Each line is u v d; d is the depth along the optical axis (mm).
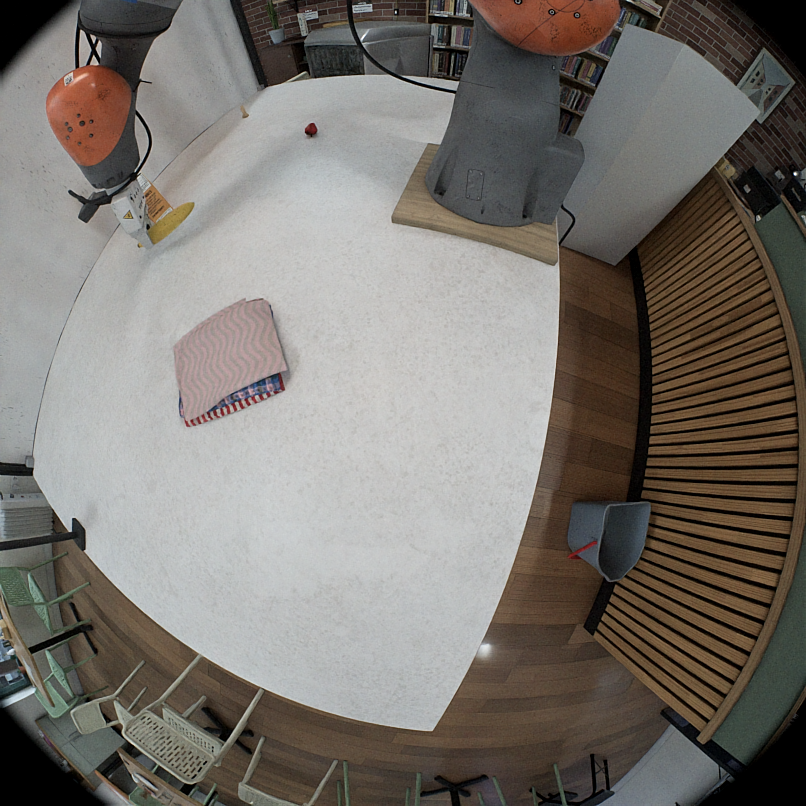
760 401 422
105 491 307
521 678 829
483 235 388
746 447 453
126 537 290
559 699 757
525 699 781
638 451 1068
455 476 326
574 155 261
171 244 427
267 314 358
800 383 251
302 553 302
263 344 336
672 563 606
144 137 386
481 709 779
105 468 317
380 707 237
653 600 598
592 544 796
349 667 259
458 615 281
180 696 686
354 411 344
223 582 286
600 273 1335
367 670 258
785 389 318
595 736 586
